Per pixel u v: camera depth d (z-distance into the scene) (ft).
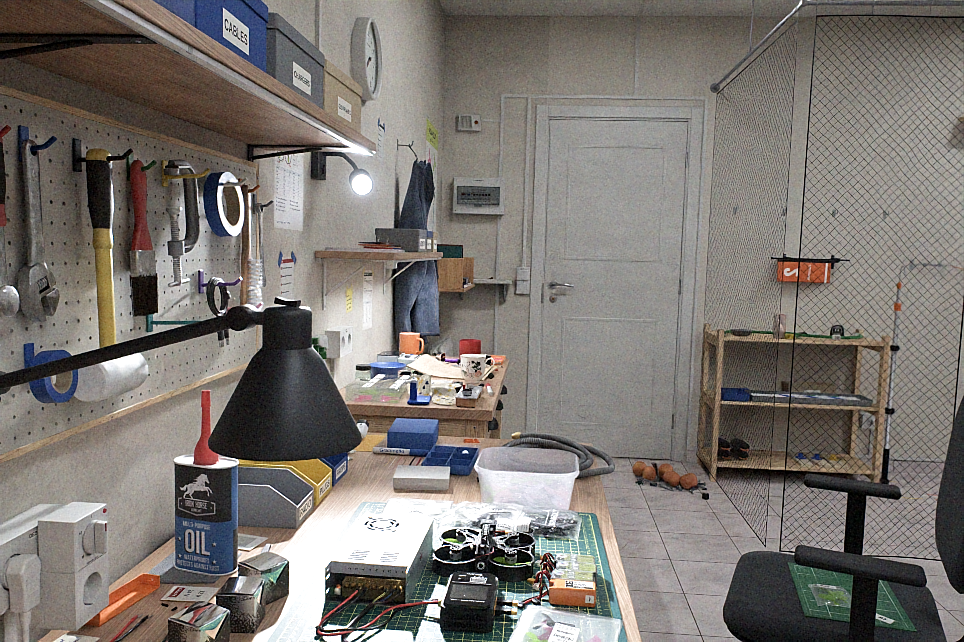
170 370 4.061
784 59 14.173
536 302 14.918
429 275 10.297
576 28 14.436
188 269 4.226
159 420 4.121
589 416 15.068
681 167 14.500
